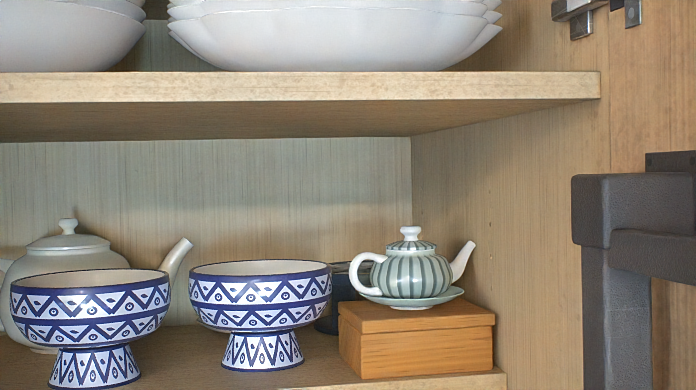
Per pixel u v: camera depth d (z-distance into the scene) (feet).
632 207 1.422
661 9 1.548
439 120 2.467
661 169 1.541
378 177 3.500
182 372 2.545
